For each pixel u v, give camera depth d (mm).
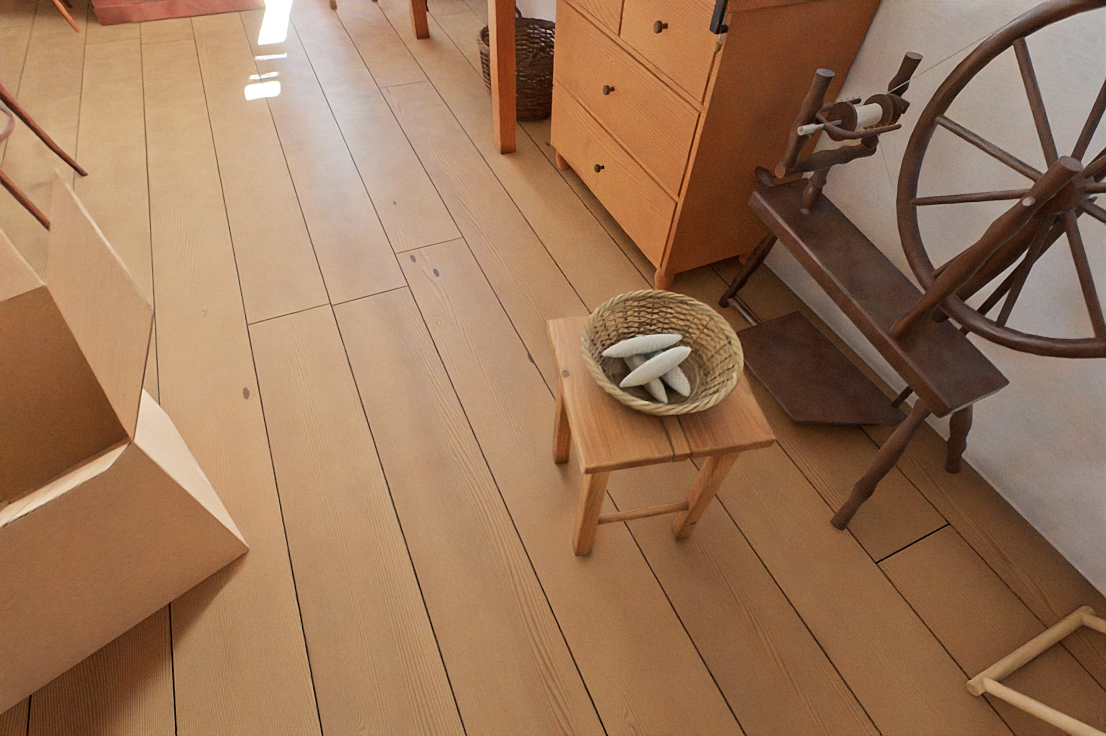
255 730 991
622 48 1477
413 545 1208
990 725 1044
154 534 975
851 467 1375
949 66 1155
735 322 1665
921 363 1085
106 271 829
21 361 1076
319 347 1537
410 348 1549
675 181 1440
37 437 1187
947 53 1151
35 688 1007
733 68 1199
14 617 881
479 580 1168
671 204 1489
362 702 1024
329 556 1186
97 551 913
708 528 1261
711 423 887
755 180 1502
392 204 1948
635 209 1666
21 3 2850
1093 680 1100
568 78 1790
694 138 1330
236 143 2142
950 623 1155
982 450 1354
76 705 1002
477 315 1638
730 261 1837
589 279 1754
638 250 1852
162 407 1396
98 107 2260
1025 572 1229
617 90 1553
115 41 2631
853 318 1175
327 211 1909
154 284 1659
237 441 1347
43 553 845
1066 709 1066
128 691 1019
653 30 1286
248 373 1473
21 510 638
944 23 1139
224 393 1431
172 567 1057
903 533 1274
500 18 1797
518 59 2082
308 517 1237
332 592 1141
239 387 1444
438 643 1091
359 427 1385
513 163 2139
